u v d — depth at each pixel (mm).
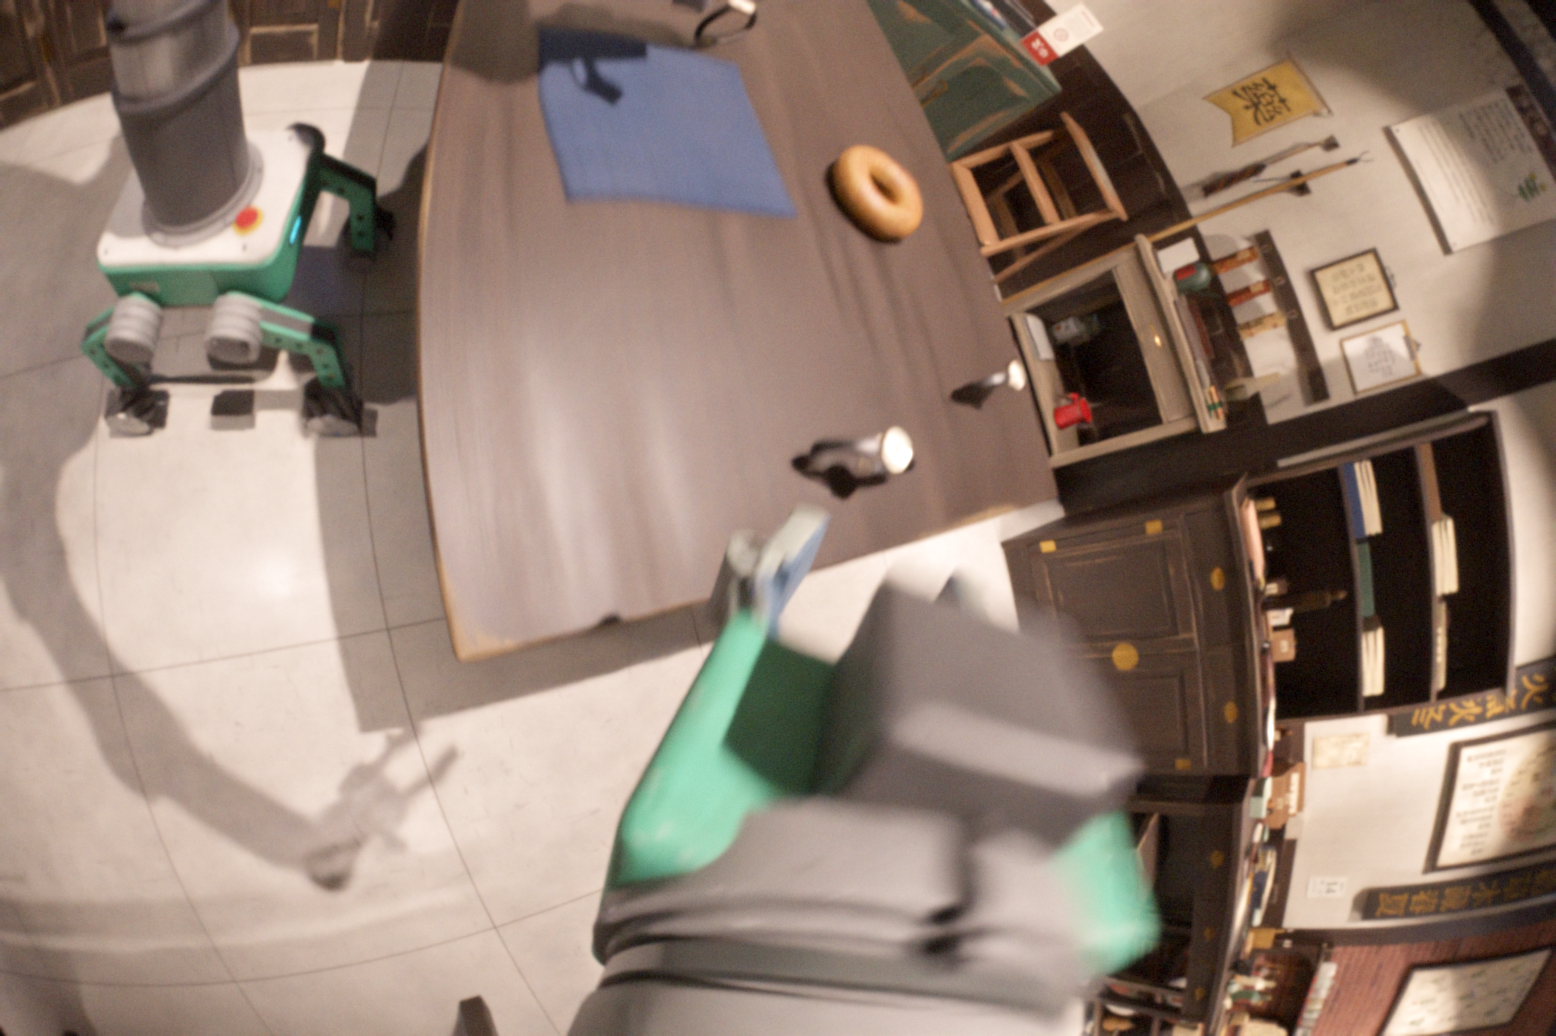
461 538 228
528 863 784
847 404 407
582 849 855
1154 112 1599
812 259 420
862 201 442
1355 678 1271
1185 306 1536
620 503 284
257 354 471
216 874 395
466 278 248
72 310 332
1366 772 1211
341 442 747
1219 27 1106
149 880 282
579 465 273
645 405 305
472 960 646
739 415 344
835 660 89
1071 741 52
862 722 52
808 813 53
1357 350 1227
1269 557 1567
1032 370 1819
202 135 244
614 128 324
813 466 373
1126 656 1538
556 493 263
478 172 258
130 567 431
